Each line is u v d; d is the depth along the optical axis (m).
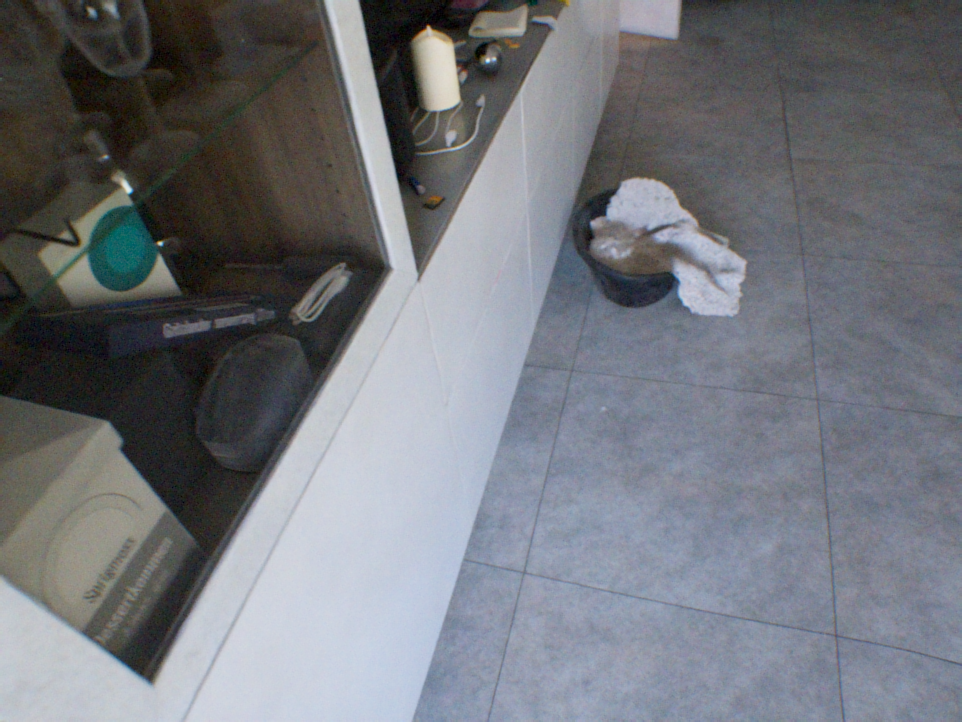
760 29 3.227
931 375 1.563
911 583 1.220
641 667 1.183
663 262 1.889
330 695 0.734
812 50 2.977
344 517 0.710
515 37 1.393
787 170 2.277
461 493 1.176
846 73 2.768
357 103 0.621
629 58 3.137
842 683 1.115
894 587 1.219
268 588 0.577
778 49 3.028
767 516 1.362
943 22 2.956
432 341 0.921
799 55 2.954
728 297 1.826
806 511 1.358
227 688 0.532
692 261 1.857
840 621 1.190
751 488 1.414
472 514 1.279
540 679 1.192
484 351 1.210
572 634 1.242
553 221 1.749
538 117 1.404
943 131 2.336
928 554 1.255
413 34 1.483
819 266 1.898
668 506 1.409
